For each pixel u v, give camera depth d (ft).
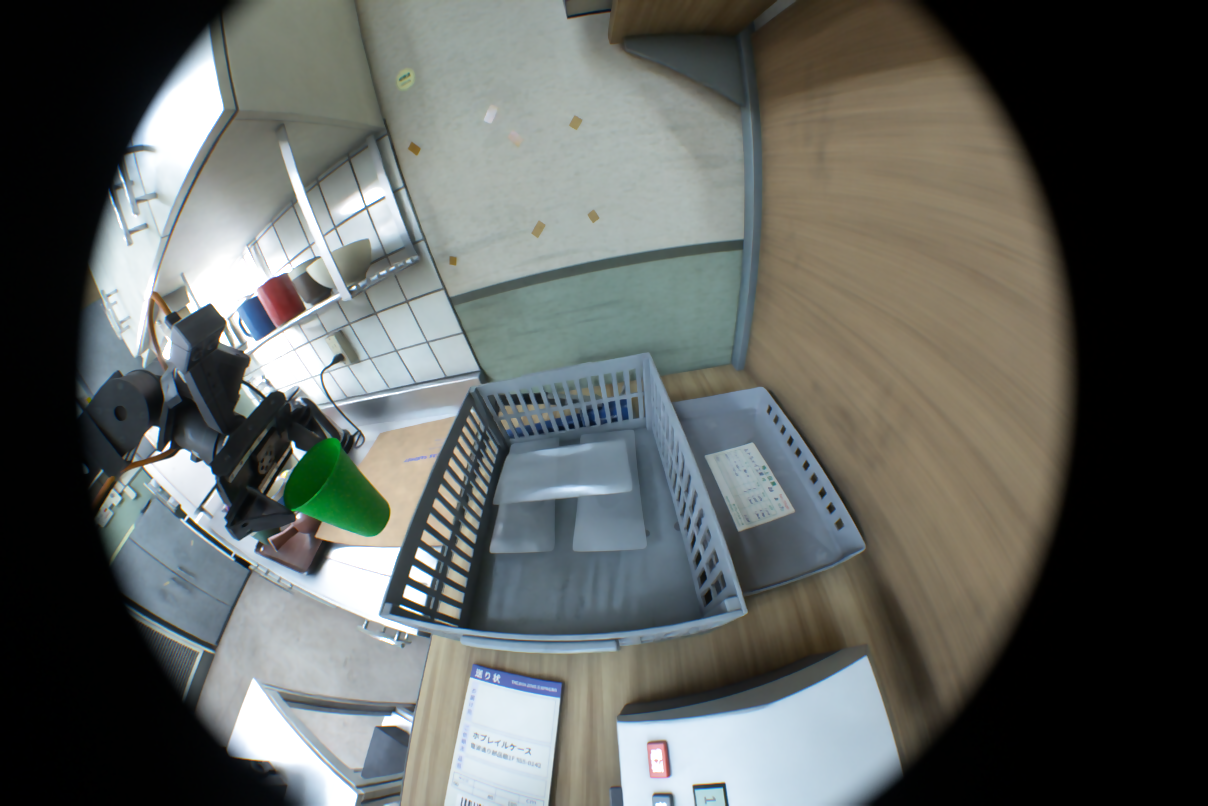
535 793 0.353
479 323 1.762
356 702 1.266
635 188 1.272
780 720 0.233
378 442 1.991
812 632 0.579
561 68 0.916
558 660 0.744
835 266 0.779
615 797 0.252
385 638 1.076
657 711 0.432
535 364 1.954
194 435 0.374
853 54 0.307
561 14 0.738
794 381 1.198
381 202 1.248
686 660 0.663
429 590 0.738
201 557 2.115
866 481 0.719
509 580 1.014
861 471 0.750
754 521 0.973
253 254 1.293
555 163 1.206
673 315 1.705
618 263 1.520
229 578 2.566
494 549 1.143
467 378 1.930
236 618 2.221
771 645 0.607
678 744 0.298
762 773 0.171
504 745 0.492
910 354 0.510
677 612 0.796
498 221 1.381
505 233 1.422
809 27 0.375
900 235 0.458
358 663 2.204
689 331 1.770
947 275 0.335
